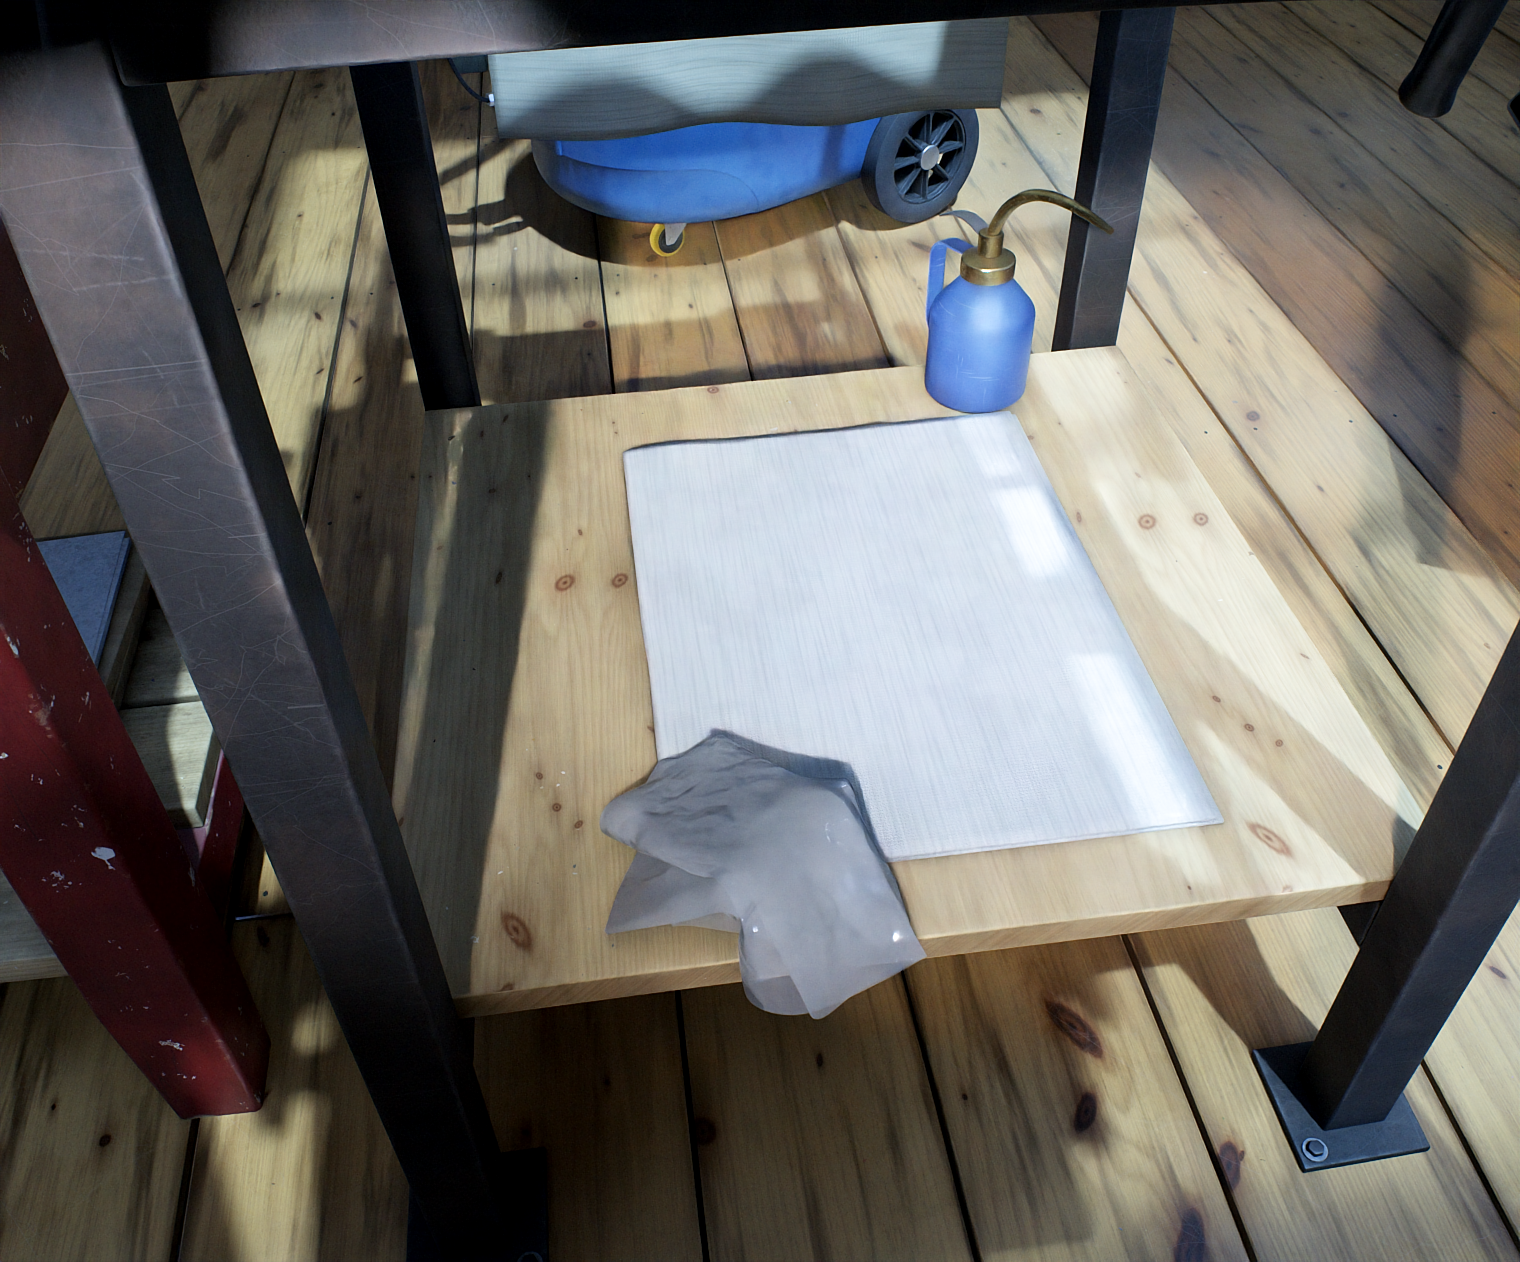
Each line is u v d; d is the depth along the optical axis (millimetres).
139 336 360
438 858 721
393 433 1383
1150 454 978
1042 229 1680
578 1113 824
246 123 2010
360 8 313
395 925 545
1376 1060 739
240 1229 774
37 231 337
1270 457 1310
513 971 667
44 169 327
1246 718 781
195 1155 808
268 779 479
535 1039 862
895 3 328
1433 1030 725
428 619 865
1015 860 709
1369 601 1151
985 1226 765
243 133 1982
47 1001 891
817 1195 782
